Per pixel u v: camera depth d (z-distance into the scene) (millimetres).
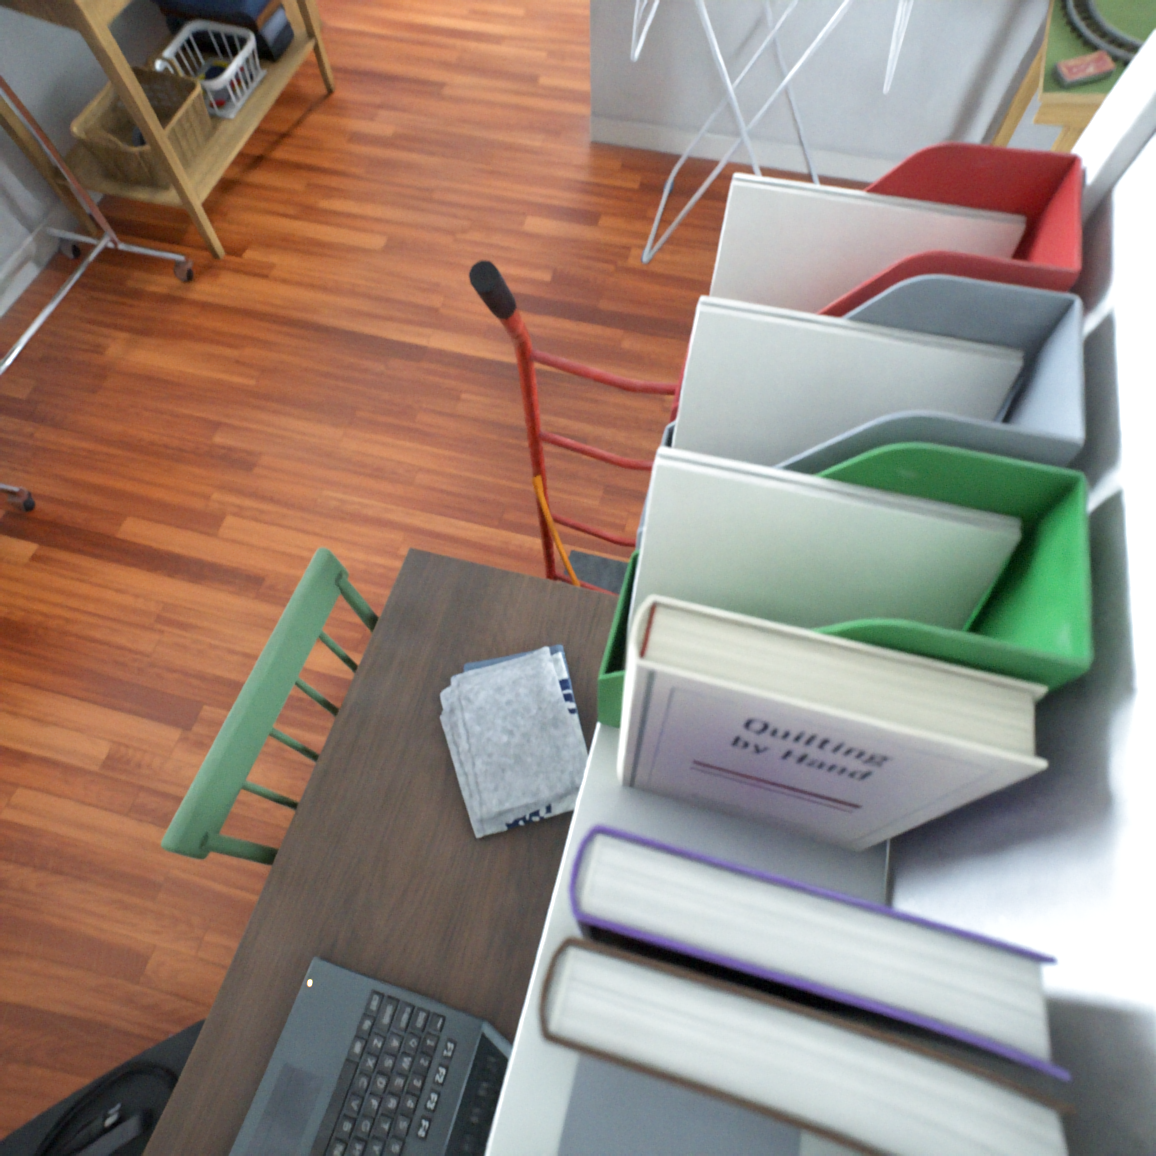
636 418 2227
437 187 2716
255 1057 893
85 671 1910
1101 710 305
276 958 939
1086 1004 281
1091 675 318
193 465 2190
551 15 3192
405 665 1108
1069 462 381
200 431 2246
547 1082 443
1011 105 2285
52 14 1986
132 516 2116
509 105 2922
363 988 903
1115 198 405
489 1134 700
